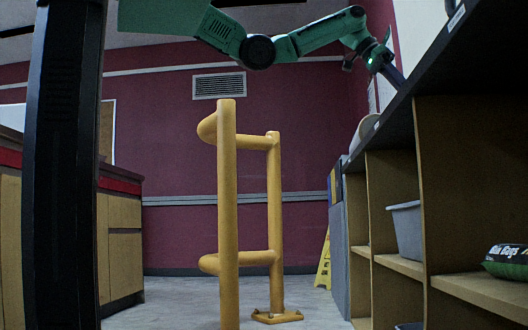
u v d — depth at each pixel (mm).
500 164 739
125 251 2738
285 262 4729
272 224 2467
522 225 717
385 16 2764
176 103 5114
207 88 5097
